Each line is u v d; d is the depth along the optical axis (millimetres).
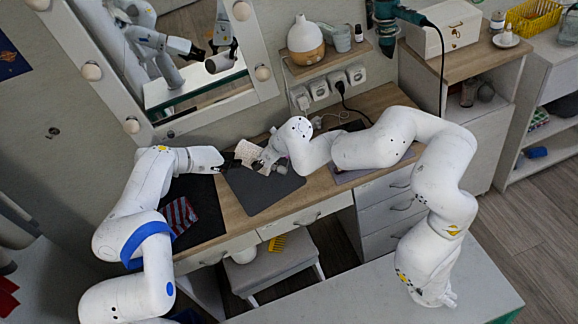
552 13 1381
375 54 1504
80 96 1240
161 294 618
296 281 1919
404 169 1348
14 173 1363
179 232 1332
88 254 1811
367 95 1599
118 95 1243
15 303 1234
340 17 1338
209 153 1066
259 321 1135
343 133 830
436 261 733
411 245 745
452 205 617
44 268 1551
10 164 1332
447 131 673
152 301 606
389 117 707
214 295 1850
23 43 1069
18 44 1066
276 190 1371
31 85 1161
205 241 1298
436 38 1287
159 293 615
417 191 638
